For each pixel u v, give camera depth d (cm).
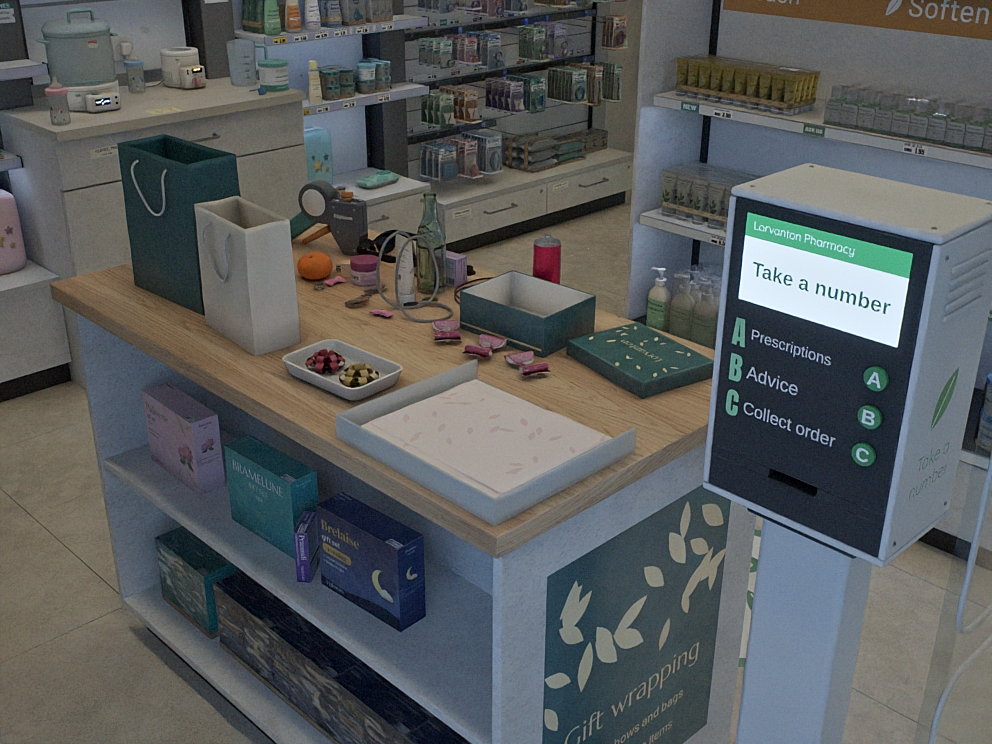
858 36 307.4
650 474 170.8
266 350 197.8
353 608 198.6
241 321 197.4
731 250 144.7
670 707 199.6
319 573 208.1
